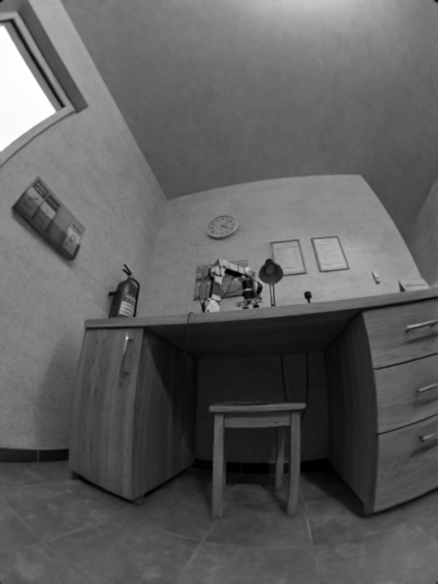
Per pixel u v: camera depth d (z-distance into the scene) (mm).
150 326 758
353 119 1250
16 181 589
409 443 338
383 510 281
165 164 1886
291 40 743
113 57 829
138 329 770
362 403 538
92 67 832
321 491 565
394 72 675
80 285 1052
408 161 1421
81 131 947
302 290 1362
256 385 1157
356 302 585
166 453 743
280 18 581
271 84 1130
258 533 350
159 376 824
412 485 258
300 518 400
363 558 128
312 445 897
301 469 838
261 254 1588
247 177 2028
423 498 225
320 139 1526
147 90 1171
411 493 244
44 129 729
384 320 542
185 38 783
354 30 491
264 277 1152
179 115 1420
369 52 619
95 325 821
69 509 310
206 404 1172
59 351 848
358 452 491
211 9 555
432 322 439
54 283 867
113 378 696
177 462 811
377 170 1662
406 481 276
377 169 1651
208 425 1105
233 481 801
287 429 984
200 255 1742
